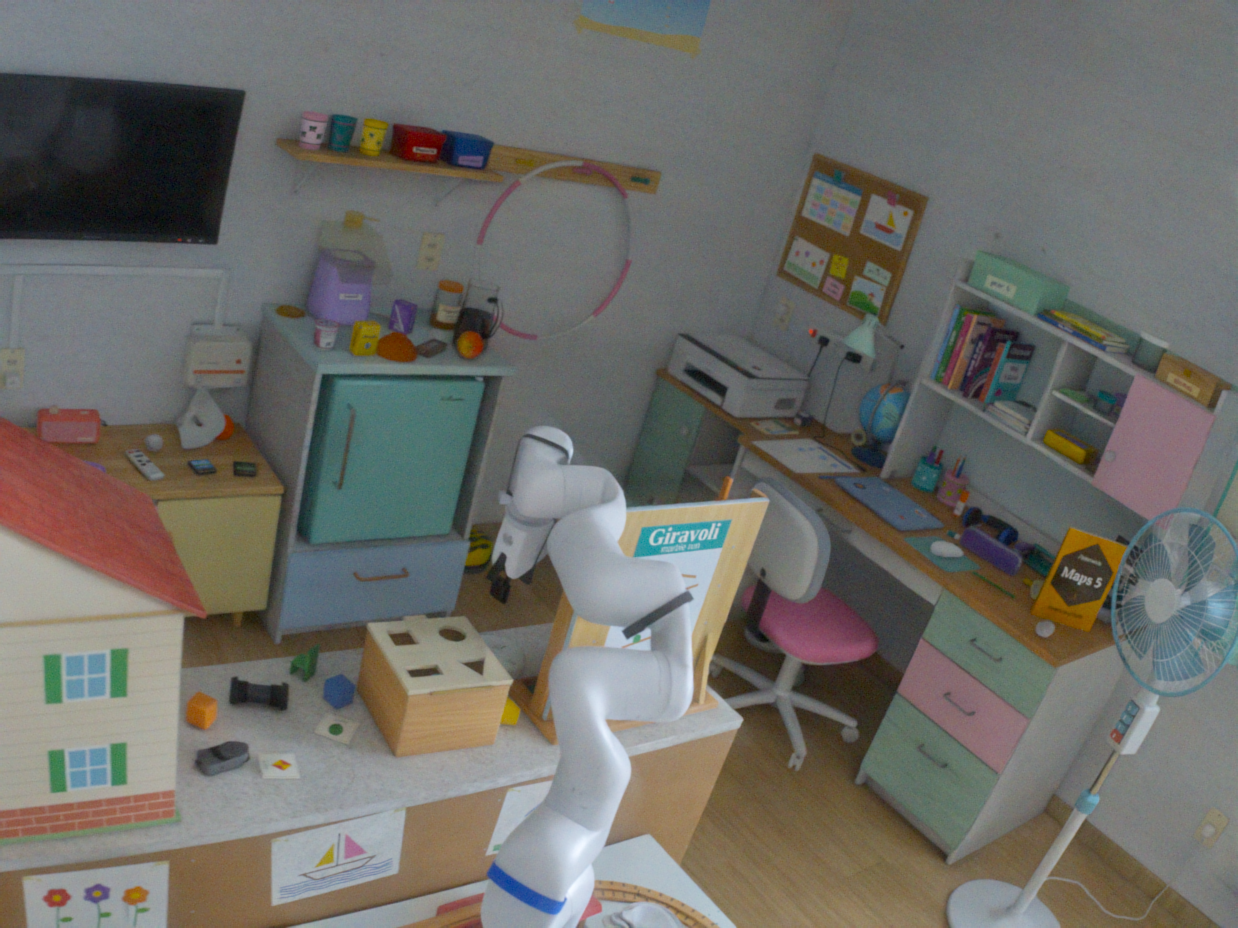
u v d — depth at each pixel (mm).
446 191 3210
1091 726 3069
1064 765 3093
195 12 2502
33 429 2736
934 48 3471
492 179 3052
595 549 1303
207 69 2602
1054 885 2875
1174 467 2623
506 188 3326
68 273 2624
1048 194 3174
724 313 4129
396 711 1549
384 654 1580
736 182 3849
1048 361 3193
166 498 2663
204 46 2565
